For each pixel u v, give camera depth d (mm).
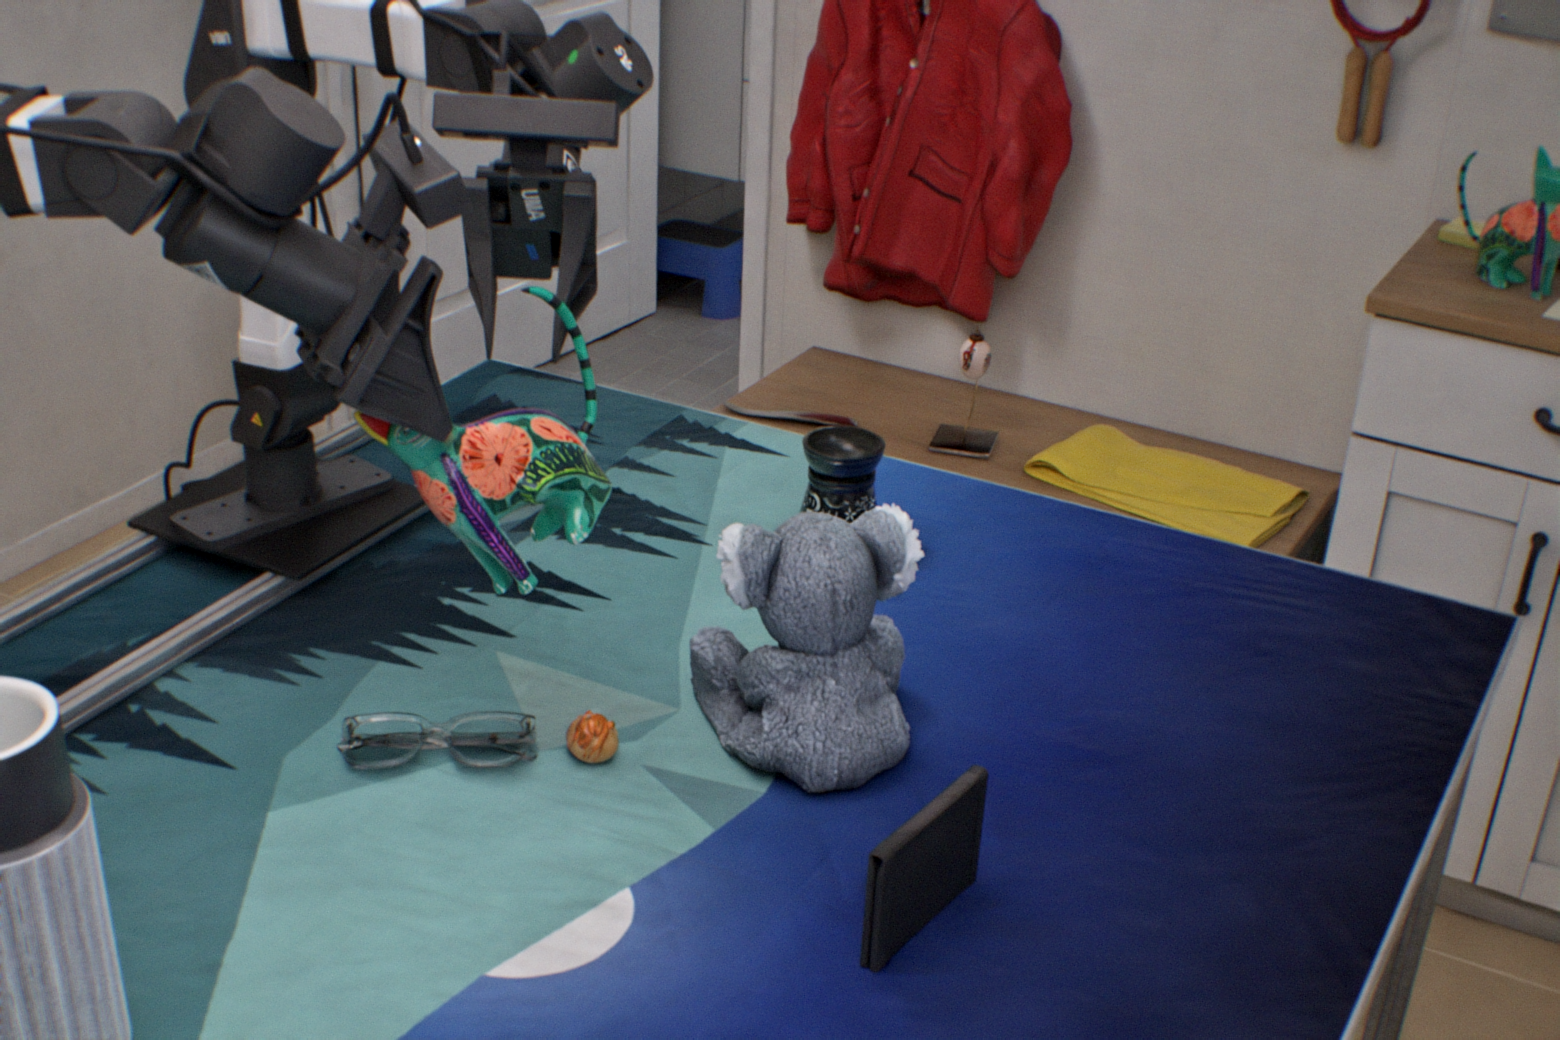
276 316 1624
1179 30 2712
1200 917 1329
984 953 1286
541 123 1302
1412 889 1375
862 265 2972
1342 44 2611
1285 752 1515
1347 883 1369
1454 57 2547
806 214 3034
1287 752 1515
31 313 3280
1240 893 1354
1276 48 2657
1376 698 1592
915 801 1437
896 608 1691
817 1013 1228
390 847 1361
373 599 1668
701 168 4506
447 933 1282
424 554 1743
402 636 1616
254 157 1092
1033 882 1356
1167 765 1492
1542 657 2452
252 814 1388
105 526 3566
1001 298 3031
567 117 1302
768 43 3020
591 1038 1199
